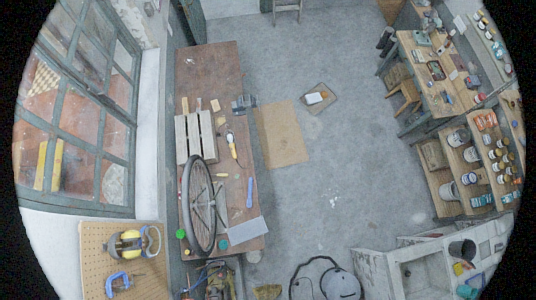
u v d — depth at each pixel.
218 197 1.760
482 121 1.816
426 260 1.856
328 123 2.945
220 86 2.094
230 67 2.162
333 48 3.341
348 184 2.693
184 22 2.731
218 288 1.883
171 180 1.699
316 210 2.595
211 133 1.772
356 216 2.575
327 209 2.599
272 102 3.038
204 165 1.544
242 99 1.904
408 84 2.666
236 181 1.813
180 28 2.513
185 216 1.073
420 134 2.909
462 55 2.201
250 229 1.696
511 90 1.563
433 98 2.196
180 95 2.061
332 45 3.360
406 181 2.706
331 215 2.578
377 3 3.699
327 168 2.754
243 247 1.657
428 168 2.623
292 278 2.298
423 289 1.782
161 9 1.917
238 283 2.151
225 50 2.228
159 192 1.465
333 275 2.089
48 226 0.588
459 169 2.183
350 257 2.432
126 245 0.967
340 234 2.511
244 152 1.891
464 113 1.940
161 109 1.701
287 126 2.921
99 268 0.759
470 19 1.809
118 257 0.821
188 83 2.103
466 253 1.577
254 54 3.289
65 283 0.591
